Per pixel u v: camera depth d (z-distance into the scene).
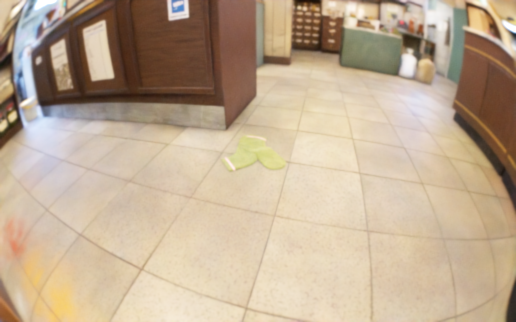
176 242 0.582
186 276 0.497
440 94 2.154
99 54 1.045
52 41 1.050
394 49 2.467
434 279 0.429
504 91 0.607
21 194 0.684
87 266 0.479
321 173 0.838
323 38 3.971
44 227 0.560
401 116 1.367
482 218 0.561
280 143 1.026
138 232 0.602
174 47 0.931
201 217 0.662
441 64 4.163
